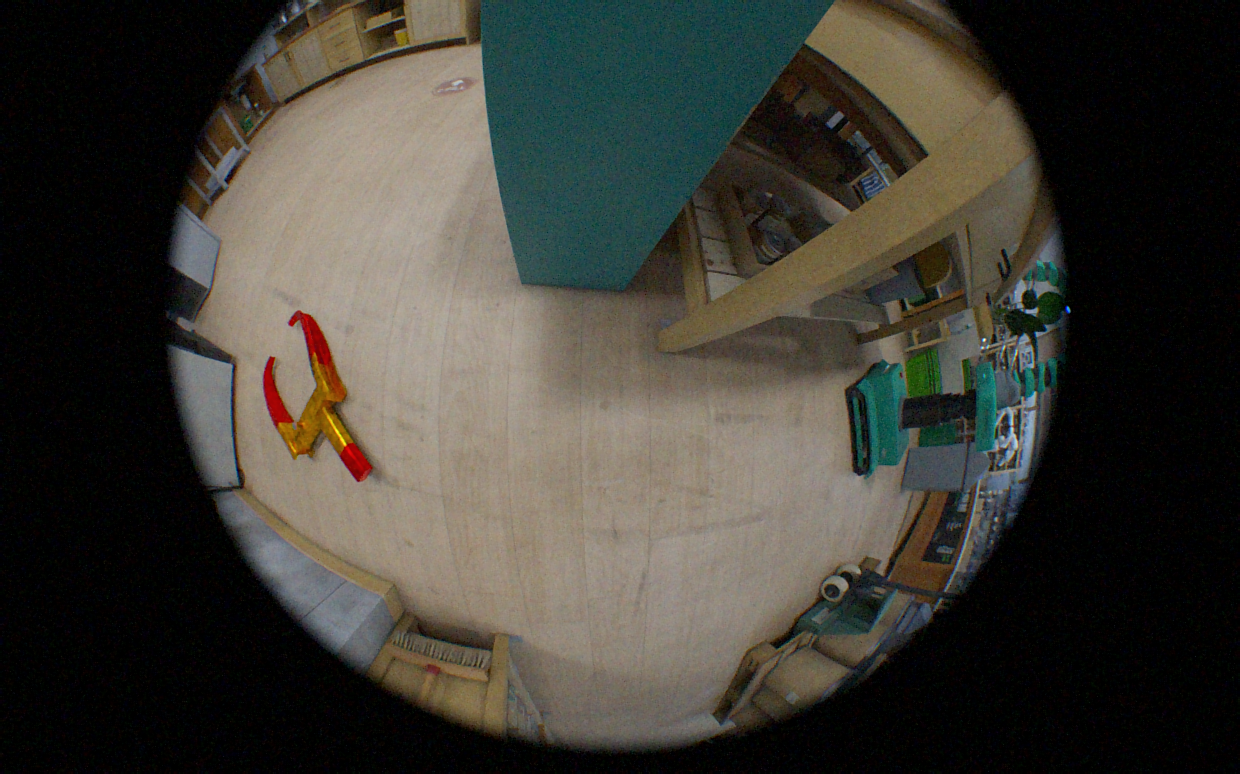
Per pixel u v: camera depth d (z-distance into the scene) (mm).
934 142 74
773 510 623
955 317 792
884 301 736
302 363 393
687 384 705
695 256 591
